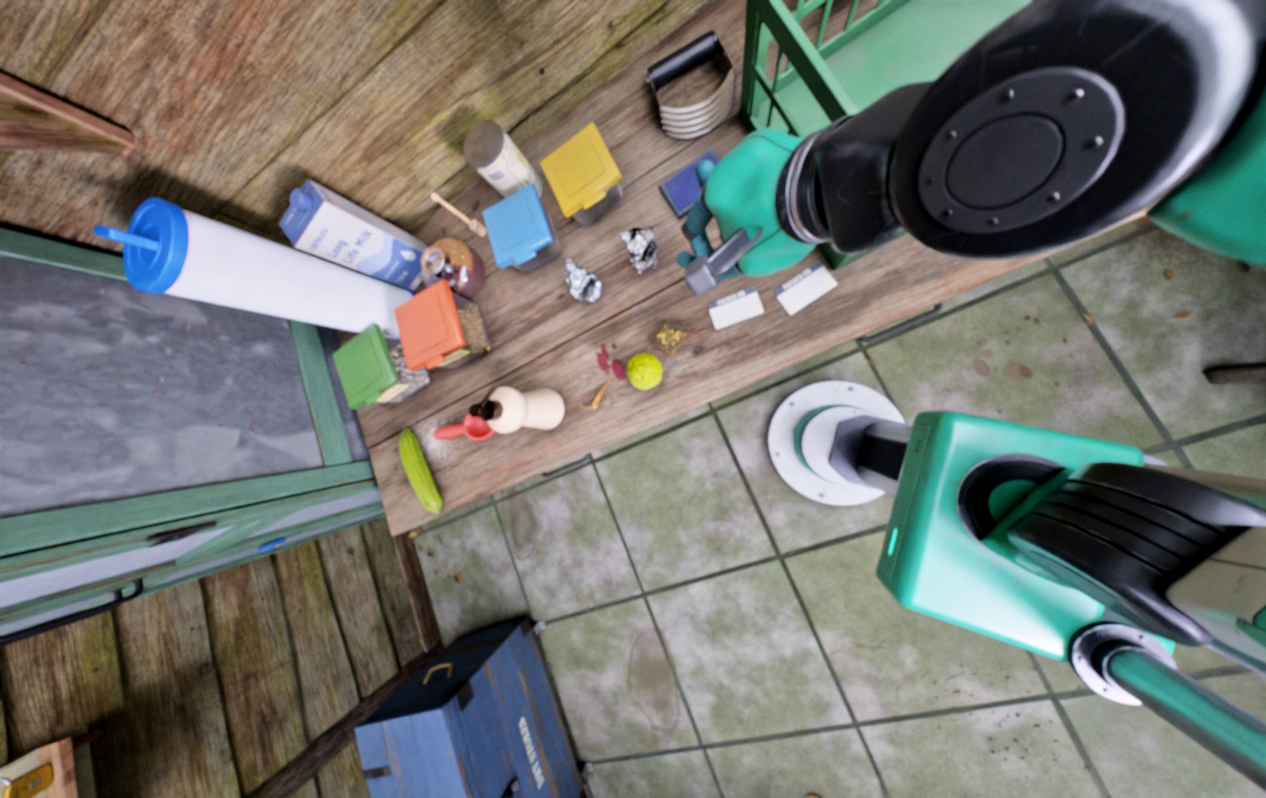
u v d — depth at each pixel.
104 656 0.885
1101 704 0.943
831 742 1.139
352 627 1.386
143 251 0.366
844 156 0.131
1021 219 0.096
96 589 0.562
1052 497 0.304
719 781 1.242
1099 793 0.937
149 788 0.869
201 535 0.560
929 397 1.093
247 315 0.624
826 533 1.168
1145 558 0.240
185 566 0.692
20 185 0.410
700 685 1.275
